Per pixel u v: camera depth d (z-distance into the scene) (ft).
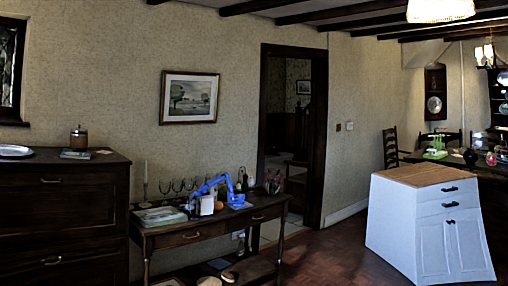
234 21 9.581
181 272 6.951
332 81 11.705
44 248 4.648
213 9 9.231
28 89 6.261
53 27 6.783
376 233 8.456
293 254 8.677
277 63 25.980
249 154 9.143
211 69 8.881
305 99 24.277
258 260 7.584
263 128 9.536
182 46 8.500
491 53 9.431
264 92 9.766
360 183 11.946
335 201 10.986
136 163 7.274
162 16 8.318
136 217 6.006
